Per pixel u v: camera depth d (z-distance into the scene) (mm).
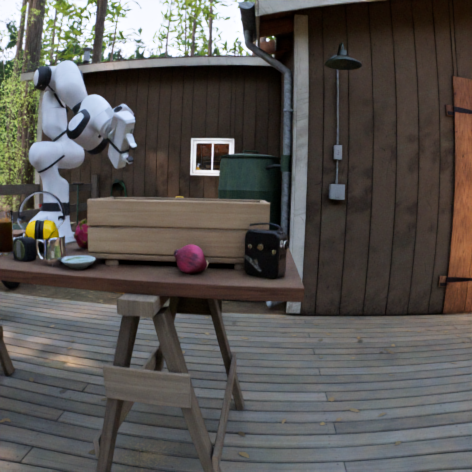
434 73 2782
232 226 1038
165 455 1293
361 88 2837
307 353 2322
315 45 2815
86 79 6166
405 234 2948
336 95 2854
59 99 1437
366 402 1705
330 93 2855
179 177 6286
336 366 2126
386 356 2235
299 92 2850
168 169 6280
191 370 2059
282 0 2492
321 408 1674
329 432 1471
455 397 1655
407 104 2829
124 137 1157
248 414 1629
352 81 2834
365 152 2893
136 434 1411
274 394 1816
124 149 1210
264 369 2097
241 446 1387
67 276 905
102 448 971
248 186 3227
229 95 6097
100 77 6153
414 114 2835
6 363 1724
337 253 2992
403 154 2878
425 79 2794
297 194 2939
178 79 6103
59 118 1440
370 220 2958
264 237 957
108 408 952
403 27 2750
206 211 1032
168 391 921
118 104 6194
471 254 2918
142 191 6341
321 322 2892
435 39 2744
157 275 954
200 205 1030
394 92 2824
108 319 2767
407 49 2772
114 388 929
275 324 2844
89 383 1799
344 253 2990
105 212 1026
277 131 6128
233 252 1046
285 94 2978
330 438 1426
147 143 6248
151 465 1224
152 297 881
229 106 6118
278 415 1622
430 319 2885
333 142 2898
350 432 1463
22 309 2786
